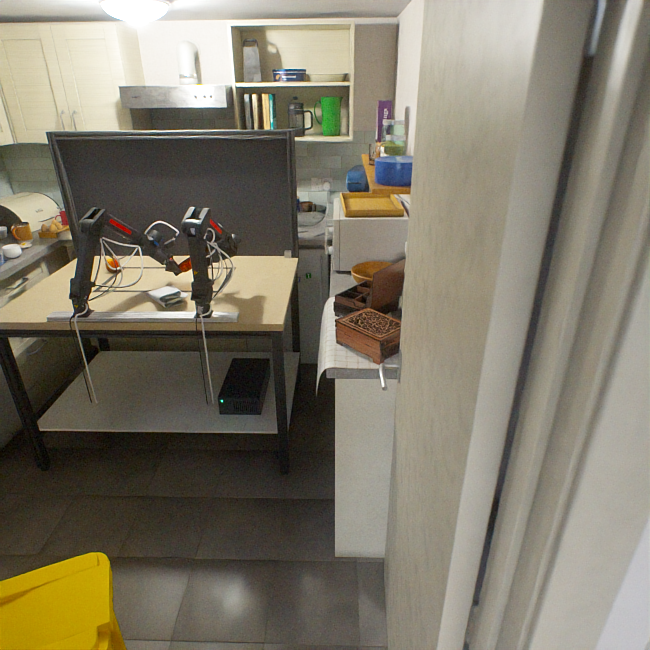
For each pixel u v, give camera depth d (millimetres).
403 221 2257
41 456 2416
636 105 330
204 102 2726
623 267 345
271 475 2421
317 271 2995
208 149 2570
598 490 414
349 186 3004
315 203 3419
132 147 2577
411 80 2303
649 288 333
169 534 2109
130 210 2730
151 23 2959
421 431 973
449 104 748
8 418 2535
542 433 461
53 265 2959
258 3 2342
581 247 380
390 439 1716
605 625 520
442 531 732
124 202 2711
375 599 1835
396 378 1600
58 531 2128
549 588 479
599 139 355
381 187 1786
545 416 452
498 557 572
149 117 3180
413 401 1110
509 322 500
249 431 2363
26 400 2297
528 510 507
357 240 2304
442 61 819
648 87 318
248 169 2610
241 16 2791
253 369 2671
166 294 2131
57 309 2181
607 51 345
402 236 2289
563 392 435
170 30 2972
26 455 2568
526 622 521
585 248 379
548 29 384
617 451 393
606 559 449
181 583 1902
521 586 532
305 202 3358
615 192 355
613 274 357
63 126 2896
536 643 517
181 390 2684
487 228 517
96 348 3603
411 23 2312
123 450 2596
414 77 2211
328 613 1789
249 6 2431
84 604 1380
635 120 331
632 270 340
